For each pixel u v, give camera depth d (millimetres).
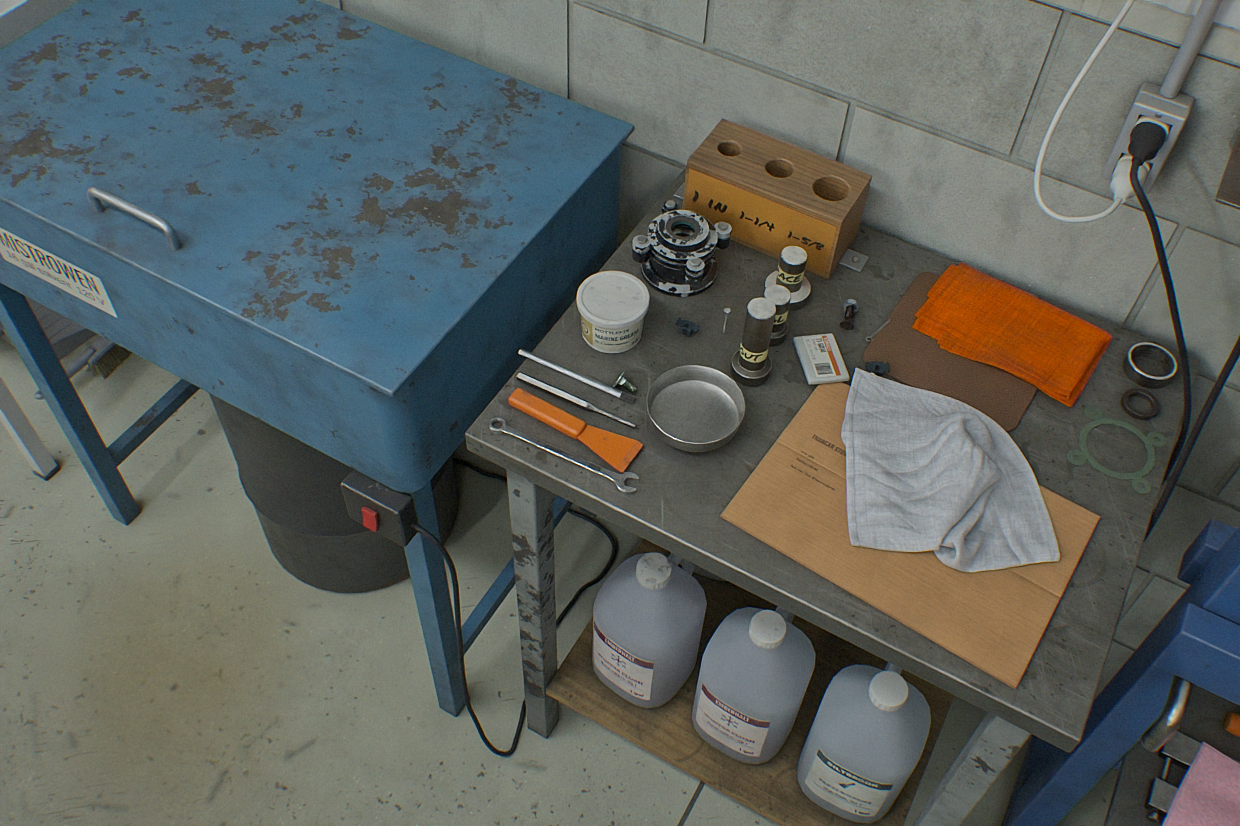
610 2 1497
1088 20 1202
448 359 1327
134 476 2217
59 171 1418
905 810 1685
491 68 1689
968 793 1328
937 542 1183
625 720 1750
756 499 1233
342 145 1475
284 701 1949
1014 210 1407
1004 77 1293
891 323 1406
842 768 1552
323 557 1979
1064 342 1389
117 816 1816
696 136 1580
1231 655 1206
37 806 1820
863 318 1414
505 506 2216
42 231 1402
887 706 1484
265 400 1416
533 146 1492
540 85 1663
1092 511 1250
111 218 1371
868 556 1196
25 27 1745
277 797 1848
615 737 1938
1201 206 1281
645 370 1344
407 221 1393
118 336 1510
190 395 2164
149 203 1390
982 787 1302
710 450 1260
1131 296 1407
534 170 1463
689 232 1421
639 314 1318
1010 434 1312
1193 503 1587
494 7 1604
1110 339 1404
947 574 1187
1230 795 1464
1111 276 1402
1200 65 1176
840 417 1310
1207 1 1110
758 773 1709
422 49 1612
